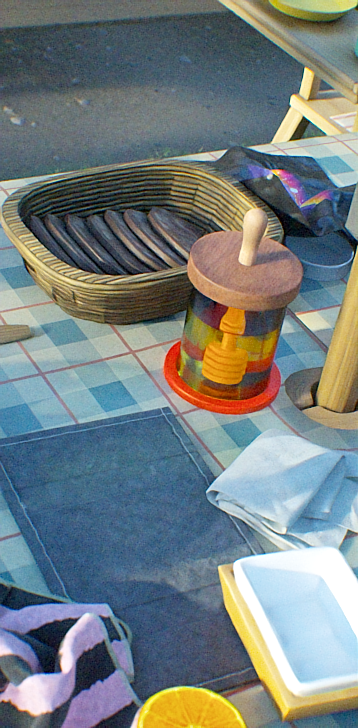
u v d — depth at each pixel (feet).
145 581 3.022
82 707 2.692
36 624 2.802
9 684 2.642
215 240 3.562
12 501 3.164
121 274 3.832
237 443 3.507
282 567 2.931
